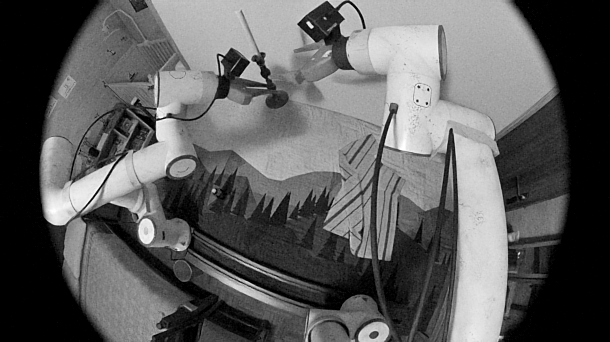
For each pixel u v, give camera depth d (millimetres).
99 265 889
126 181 270
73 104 890
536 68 226
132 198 484
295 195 792
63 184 194
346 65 281
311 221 754
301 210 771
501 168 798
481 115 199
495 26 236
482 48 316
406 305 581
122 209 1638
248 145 877
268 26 560
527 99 326
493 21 229
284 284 668
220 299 1349
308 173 822
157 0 450
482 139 180
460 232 174
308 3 437
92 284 807
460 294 138
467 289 132
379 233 723
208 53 766
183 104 348
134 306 805
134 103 619
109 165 255
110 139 1515
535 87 272
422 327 552
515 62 271
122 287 849
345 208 756
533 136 535
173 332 634
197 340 862
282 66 747
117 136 1610
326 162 837
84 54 801
